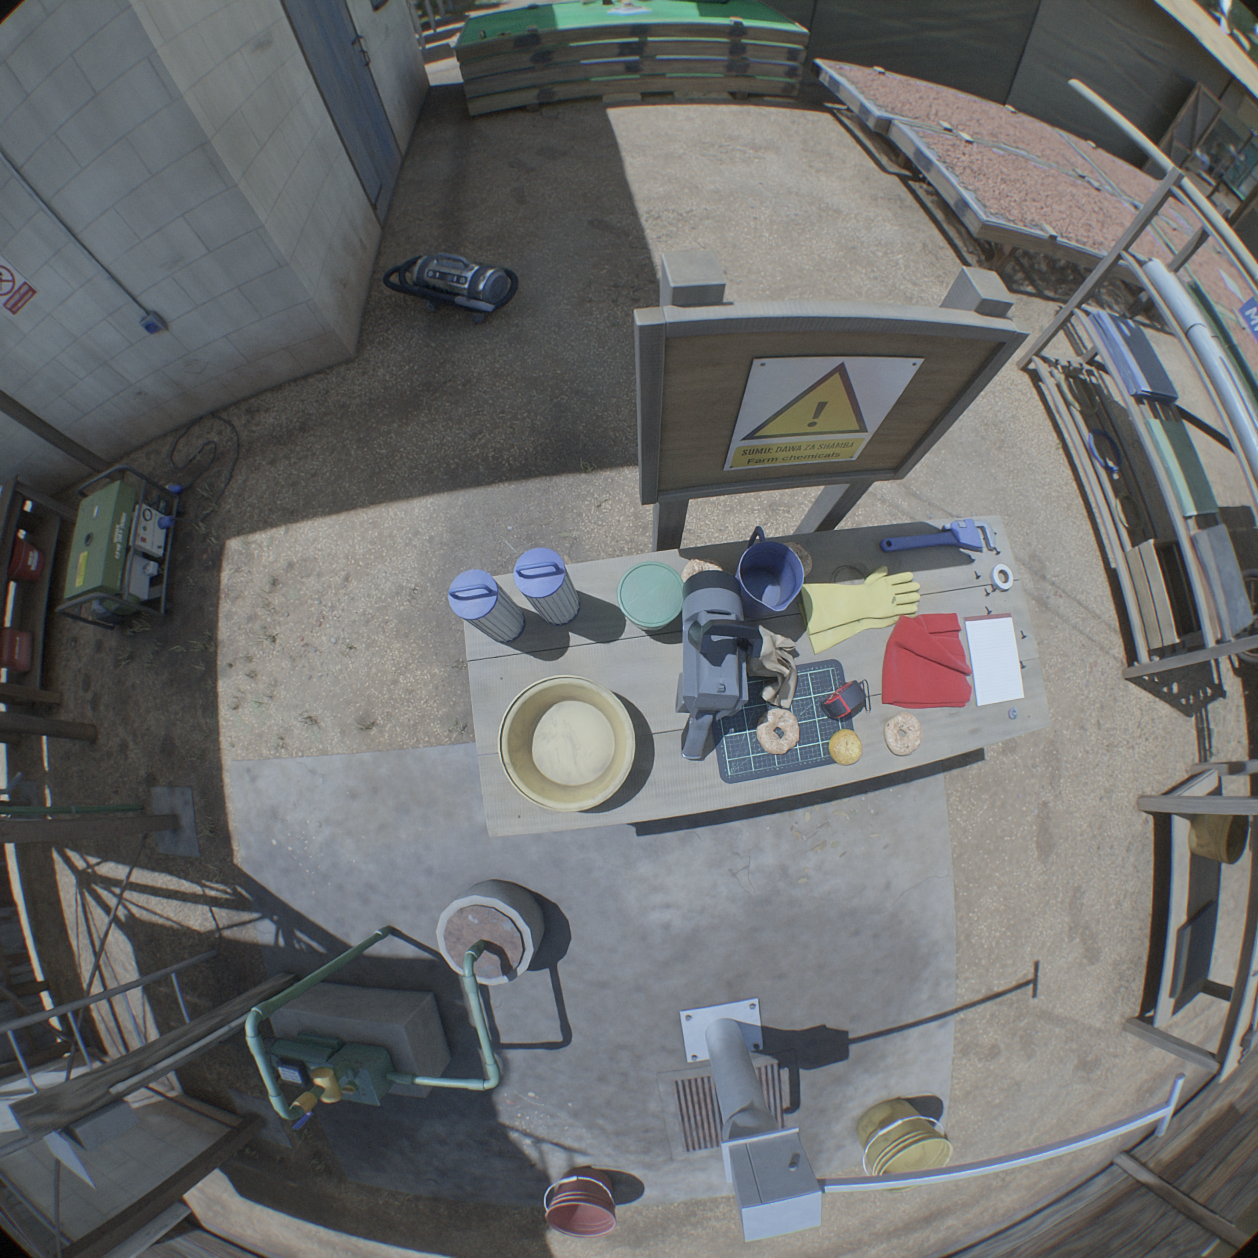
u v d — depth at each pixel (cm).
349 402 213.6
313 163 152.9
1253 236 257.0
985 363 60.5
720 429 76.6
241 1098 141.4
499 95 254.5
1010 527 193.9
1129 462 186.8
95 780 177.0
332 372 218.5
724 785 105.3
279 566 197.1
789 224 234.4
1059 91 241.5
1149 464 201.5
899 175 252.0
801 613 112.1
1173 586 168.5
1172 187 74.6
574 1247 126.5
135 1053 71.2
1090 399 194.6
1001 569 111.7
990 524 116.2
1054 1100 132.2
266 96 102.5
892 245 232.1
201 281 140.0
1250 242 271.4
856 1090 145.8
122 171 74.0
